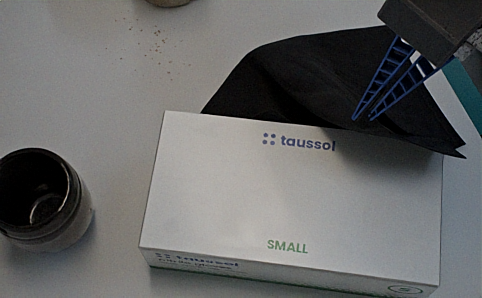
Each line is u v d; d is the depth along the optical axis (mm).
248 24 741
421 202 591
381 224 585
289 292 637
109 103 711
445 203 664
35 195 666
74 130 701
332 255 576
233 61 725
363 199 593
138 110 707
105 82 720
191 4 752
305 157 609
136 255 653
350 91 673
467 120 694
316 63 665
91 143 695
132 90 716
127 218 666
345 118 563
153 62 727
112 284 644
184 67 724
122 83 719
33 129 702
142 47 734
